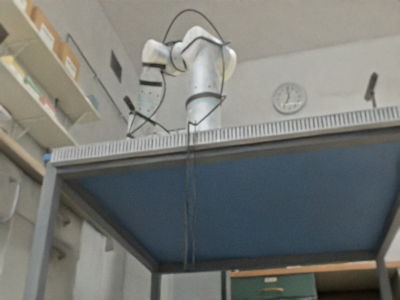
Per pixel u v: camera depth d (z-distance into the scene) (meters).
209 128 1.407
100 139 3.413
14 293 1.393
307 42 4.004
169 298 3.437
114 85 3.793
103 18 3.695
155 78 1.918
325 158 1.438
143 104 1.906
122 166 1.389
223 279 2.885
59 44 2.534
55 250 1.647
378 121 1.207
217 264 2.369
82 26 3.290
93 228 2.190
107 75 3.665
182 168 1.499
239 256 2.328
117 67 3.876
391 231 1.872
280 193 1.666
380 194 1.671
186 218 1.183
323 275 2.788
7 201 1.402
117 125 3.775
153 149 1.335
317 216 1.857
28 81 2.206
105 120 3.539
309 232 2.020
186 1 3.611
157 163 1.371
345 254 2.241
